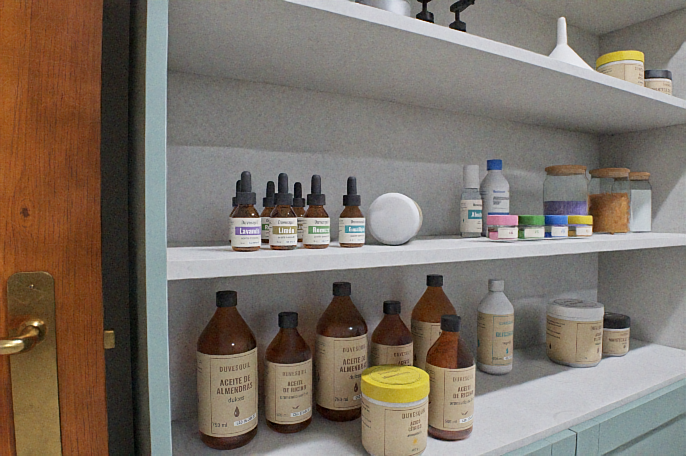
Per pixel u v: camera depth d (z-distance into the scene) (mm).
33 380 422
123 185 666
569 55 758
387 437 565
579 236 776
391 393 561
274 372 644
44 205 428
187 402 697
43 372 426
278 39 556
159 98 387
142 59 411
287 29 525
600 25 1133
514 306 1056
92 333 451
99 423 455
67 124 435
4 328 413
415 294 911
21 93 415
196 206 698
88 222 447
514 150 1043
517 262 1057
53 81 428
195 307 701
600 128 1103
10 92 410
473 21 972
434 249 556
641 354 1001
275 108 757
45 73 424
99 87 448
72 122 437
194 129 693
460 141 960
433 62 640
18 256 418
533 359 984
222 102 713
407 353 740
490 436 639
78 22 436
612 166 1181
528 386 827
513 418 695
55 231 433
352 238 569
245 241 501
